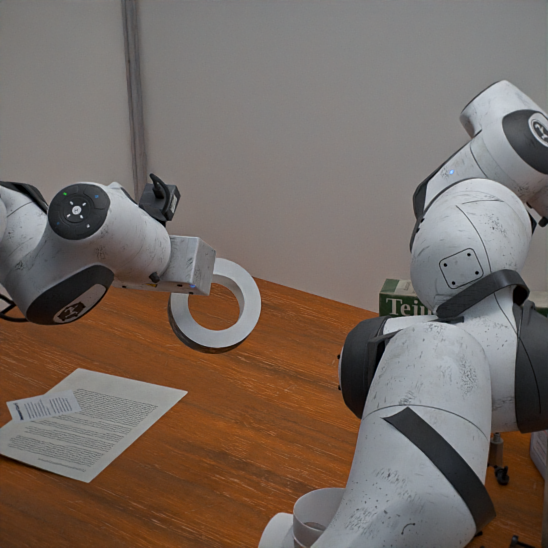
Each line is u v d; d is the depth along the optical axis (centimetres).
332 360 234.2
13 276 160.0
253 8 244.9
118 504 195.7
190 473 202.7
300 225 255.1
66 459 207.0
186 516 192.5
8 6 239.9
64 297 158.7
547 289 226.7
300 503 171.5
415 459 111.3
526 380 124.7
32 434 214.0
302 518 172.6
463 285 129.5
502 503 193.6
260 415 217.8
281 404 220.8
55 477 202.6
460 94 224.6
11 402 223.4
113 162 269.9
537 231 224.2
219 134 259.9
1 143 245.8
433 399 114.5
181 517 192.3
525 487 197.2
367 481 111.8
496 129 158.9
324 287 256.5
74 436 213.1
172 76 262.4
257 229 262.0
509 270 130.7
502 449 201.3
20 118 248.0
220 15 250.1
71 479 202.0
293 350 237.9
